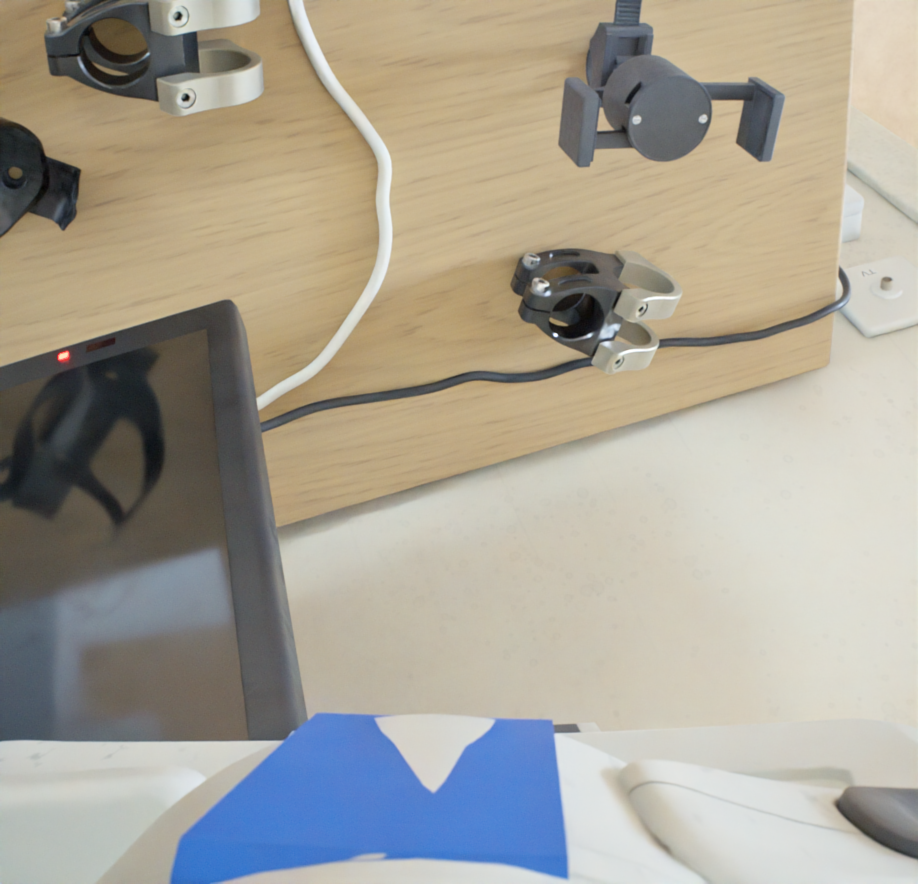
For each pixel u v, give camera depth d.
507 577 0.595
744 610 0.547
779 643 0.527
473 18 0.460
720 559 0.577
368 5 0.445
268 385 0.569
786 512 0.594
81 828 0.136
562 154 0.518
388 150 0.494
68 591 0.329
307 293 0.536
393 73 0.469
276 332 0.548
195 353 0.423
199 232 0.498
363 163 0.496
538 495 0.642
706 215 0.564
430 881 0.060
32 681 0.302
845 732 0.191
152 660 0.300
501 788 0.080
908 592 0.535
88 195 0.471
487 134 0.501
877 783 0.157
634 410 0.649
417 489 0.665
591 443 0.669
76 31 0.379
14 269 0.486
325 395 0.583
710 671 0.522
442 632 0.573
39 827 0.136
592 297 0.547
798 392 0.672
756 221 0.574
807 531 0.581
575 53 0.483
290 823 0.070
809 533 0.579
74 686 0.297
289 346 0.555
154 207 0.484
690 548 0.587
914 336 0.694
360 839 0.066
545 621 0.566
